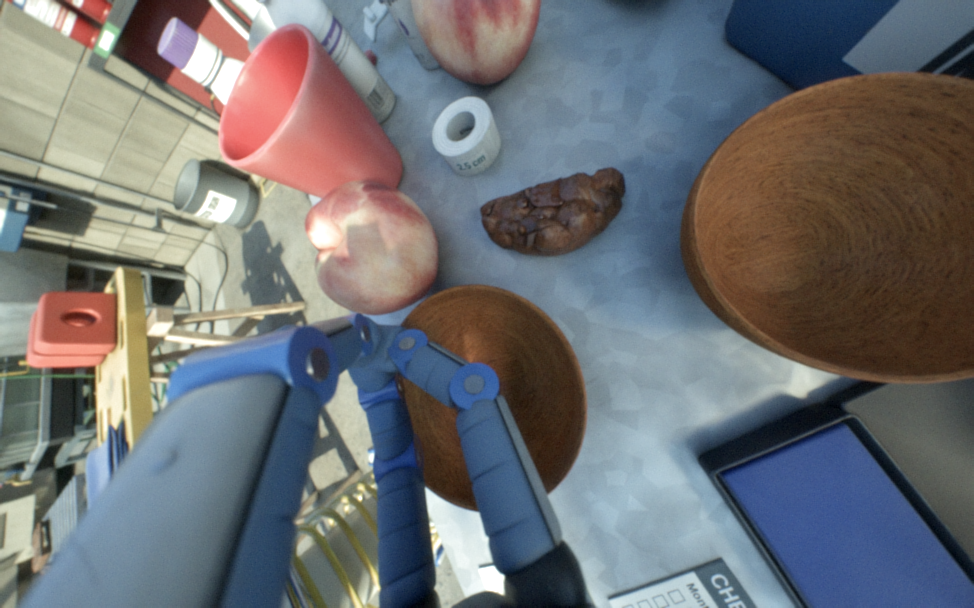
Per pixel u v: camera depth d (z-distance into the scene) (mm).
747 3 113
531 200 141
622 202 147
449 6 129
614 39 159
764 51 120
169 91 1211
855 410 100
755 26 116
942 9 69
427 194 201
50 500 2671
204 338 879
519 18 136
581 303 150
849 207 98
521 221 139
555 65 173
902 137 80
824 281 103
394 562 68
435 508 169
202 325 1822
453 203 191
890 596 82
